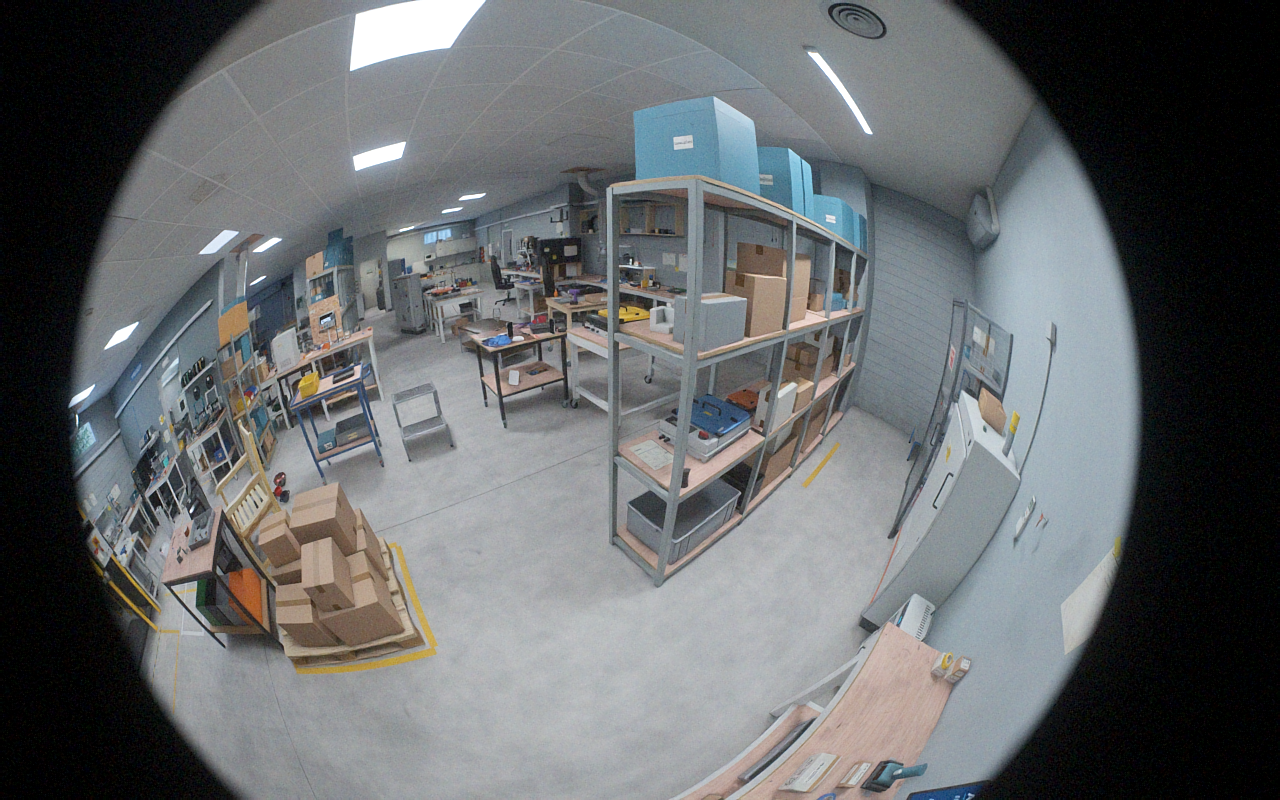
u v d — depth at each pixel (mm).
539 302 6675
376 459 2731
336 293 3229
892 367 2973
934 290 2067
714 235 4617
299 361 3196
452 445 2961
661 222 5349
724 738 823
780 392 1790
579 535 2118
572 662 1326
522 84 1365
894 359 2919
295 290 6891
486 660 1280
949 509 731
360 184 2581
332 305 3243
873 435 2972
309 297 2937
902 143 775
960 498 672
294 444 2820
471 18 334
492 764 668
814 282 1964
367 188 2910
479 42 621
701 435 1638
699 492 2265
